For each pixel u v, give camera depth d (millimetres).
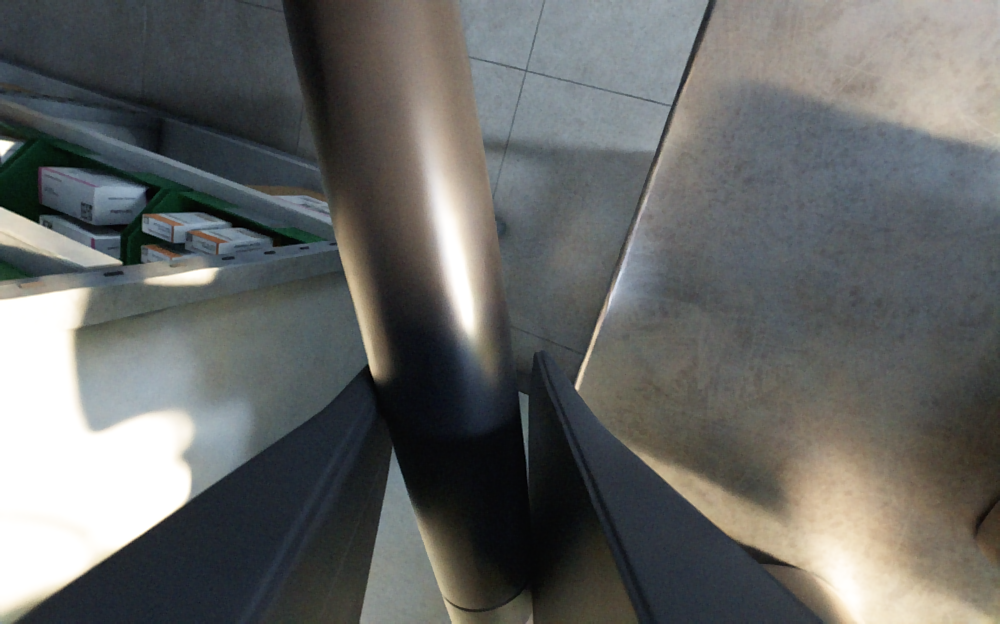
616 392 224
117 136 1184
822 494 203
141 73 1429
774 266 192
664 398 217
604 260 1095
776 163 185
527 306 1178
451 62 60
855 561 204
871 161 175
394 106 56
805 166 182
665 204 201
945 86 164
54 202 739
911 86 167
